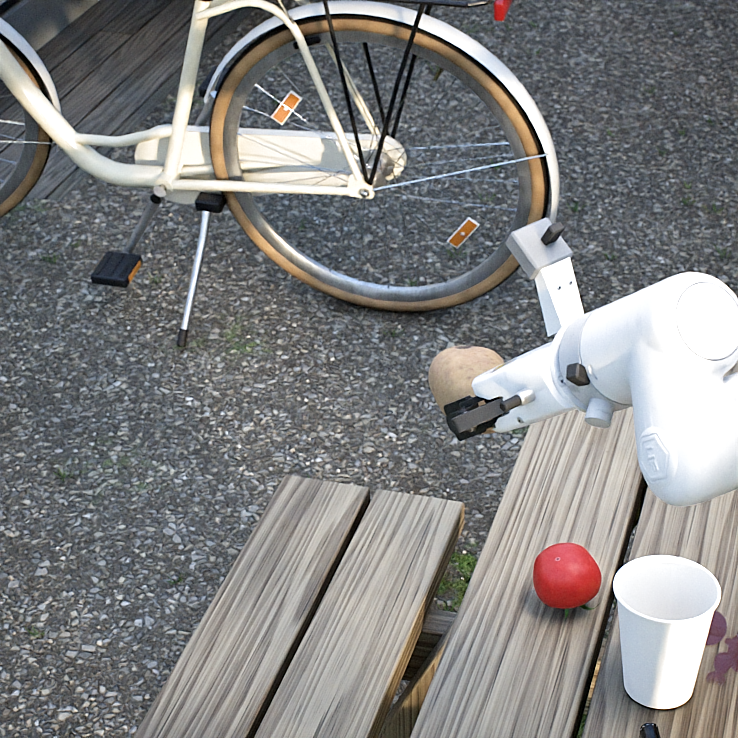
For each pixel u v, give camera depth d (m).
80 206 4.024
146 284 3.695
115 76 4.708
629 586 1.480
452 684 1.510
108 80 4.684
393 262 3.760
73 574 2.846
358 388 3.321
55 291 3.675
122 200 4.048
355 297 3.568
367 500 2.269
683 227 3.875
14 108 4.529
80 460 3.129
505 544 1.680
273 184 3.389
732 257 3.749
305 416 3.233
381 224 3.918
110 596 2.795
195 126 3.487
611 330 1.169
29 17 4.816
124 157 4.255
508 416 1.285
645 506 1.729
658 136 4.302
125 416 3.252
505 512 1.724
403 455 3.123
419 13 3.022
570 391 1.239
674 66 4.693
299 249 3.821
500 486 3.034
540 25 4.982
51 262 3.782
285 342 3.475
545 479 1.772
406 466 3.093
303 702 1.925
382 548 2.161
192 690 1.946
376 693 1.935
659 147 4.246
